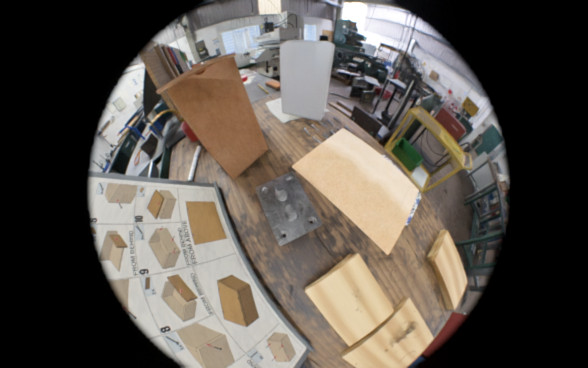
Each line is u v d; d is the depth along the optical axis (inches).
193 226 6.79
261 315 5.65
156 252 3.68
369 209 10.09
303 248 8.99
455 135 25.30
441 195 44.91
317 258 8.65
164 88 3.15
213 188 10.48
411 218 9.66
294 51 8.54
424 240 8.55
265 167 12.10
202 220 7.68
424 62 86.14
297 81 11.50
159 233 4.45
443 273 5.71
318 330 5.97
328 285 6.81
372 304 5.87
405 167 44.27
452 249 6.55
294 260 8.60
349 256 8.13
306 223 8.86
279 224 8.83
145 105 9.01
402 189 10.74
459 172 53.66
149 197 4.83
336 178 11.40
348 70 98.34
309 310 6.84
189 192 8.05
